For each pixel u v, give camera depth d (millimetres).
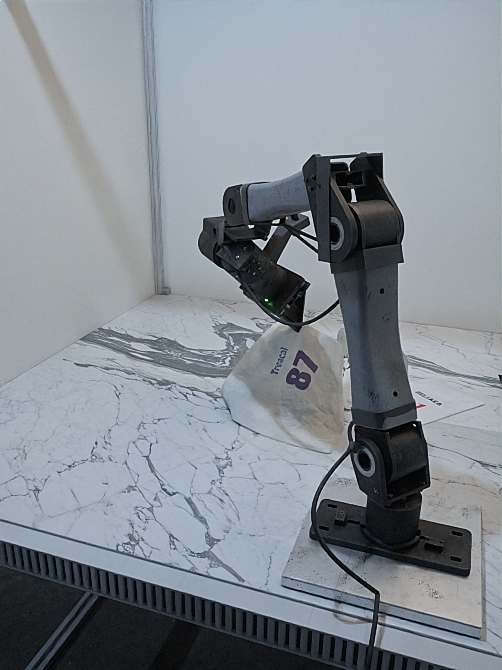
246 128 1494
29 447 964
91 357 1298
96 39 1306
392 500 698
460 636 633
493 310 1446
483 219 1385
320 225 693
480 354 1338
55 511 816
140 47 1477
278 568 722
